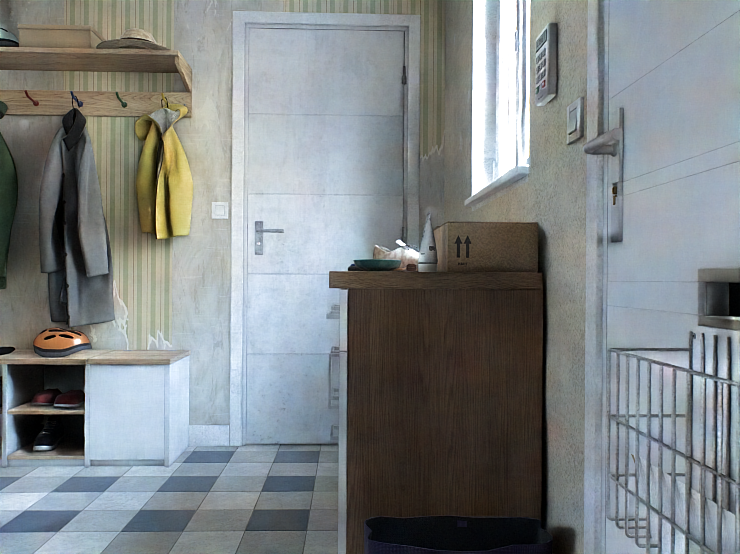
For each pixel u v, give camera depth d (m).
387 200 3.278
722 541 0.643
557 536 1.476
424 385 1.543
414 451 1.542
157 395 2.869
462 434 1.546
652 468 0.775
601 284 1.226
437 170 3.286
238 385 3.241
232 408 3.240
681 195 0.936
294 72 3.262
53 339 2.896
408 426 1.542
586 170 1.312
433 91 3.285
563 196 1.452
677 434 0.943
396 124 3.279
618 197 1.137
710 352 0.858
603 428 1.216
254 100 3.255
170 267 3.241
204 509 2.357
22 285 3.216
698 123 0.892
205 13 3.247
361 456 1.538
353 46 3.272
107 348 3.230
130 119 3.234
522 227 1.574
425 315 1.543
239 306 3.241
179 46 3.242
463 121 2.741
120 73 3.233
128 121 3.234
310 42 3.265
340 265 3.270
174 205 3.108
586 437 1.269
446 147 3.219
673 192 0.960
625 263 1.125
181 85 3.243
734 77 0.809
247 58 3.254
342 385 1.538
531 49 1.718
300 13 3.251
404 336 1.542
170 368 2.886
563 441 1.440
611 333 1.182
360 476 1.538
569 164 1.414
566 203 1.431
